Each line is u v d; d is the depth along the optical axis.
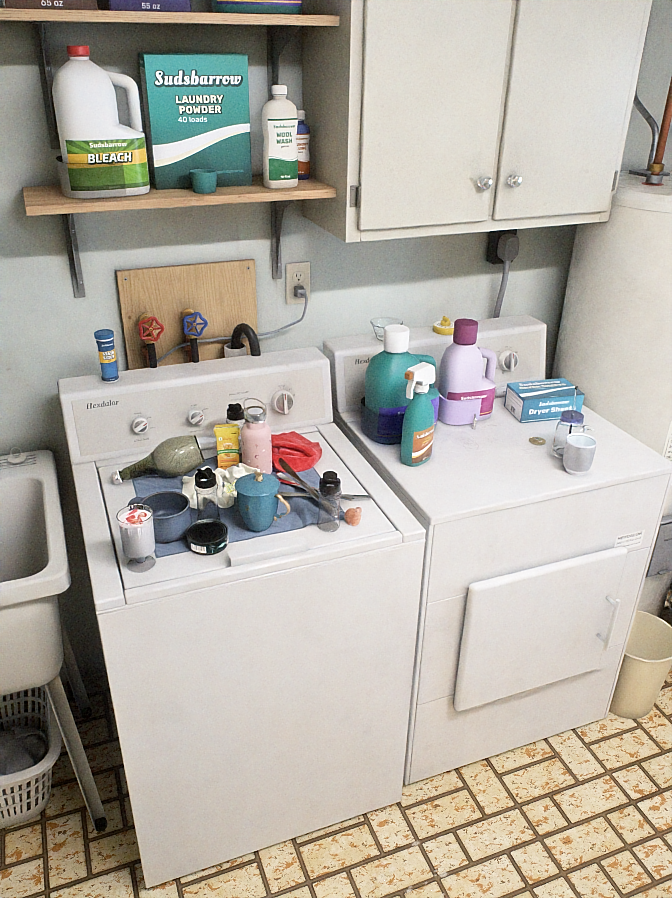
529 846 1.958
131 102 1.606
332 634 1.652
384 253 2.139
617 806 2.063
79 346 1.950
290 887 1.857
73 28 1.628
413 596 1.689
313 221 1.932
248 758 1.742
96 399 1.811
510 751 2.217
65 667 2.183
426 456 1.849
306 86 1.824
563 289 2.424
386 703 1.829
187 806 1.743
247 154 1.744
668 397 2.091
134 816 1.695
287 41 1.679
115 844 1.950
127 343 1.972
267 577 1.511
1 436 1.987
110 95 1.543
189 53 1.643
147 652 1.489
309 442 1.943
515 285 2.350
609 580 1.937
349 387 2.087
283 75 1.824
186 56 1.610
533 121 1.764
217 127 1.696
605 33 1.727
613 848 1.956
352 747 1.861
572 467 1.798
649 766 2.177
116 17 1.442
